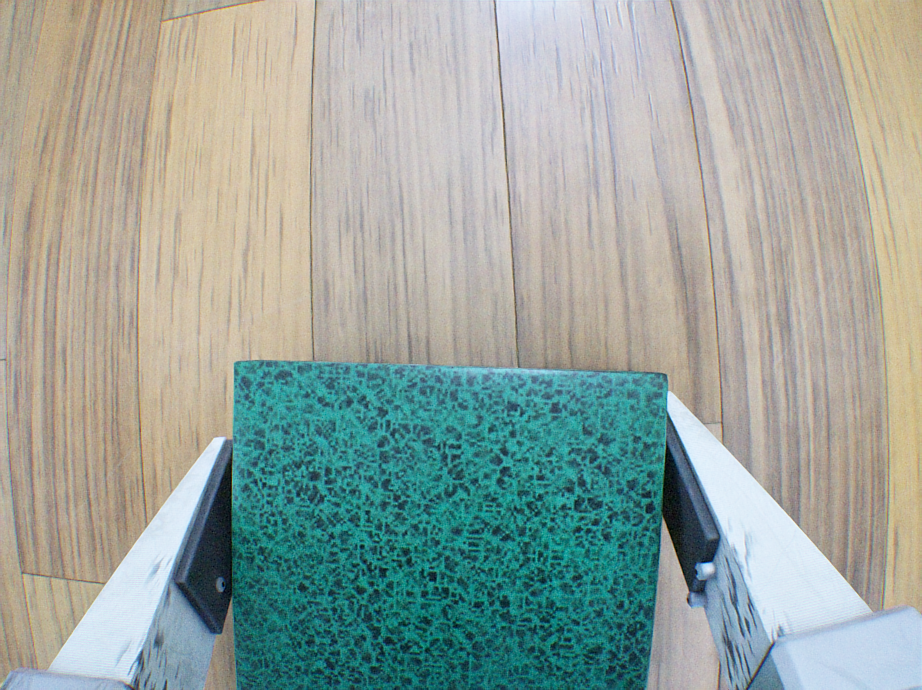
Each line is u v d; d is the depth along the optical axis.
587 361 0.121
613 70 0.123
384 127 0.125
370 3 0.127
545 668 0.086
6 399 0.127
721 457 0.087
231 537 0.098
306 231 0.125
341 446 0.091
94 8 0.131
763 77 0.122
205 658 0.084
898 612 0.057
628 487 0.087
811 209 0.120
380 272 0.124
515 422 0.089
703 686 0.116
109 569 0.124
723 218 0.121
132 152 0.128
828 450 0.117
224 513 0.097
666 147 0.122
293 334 0.124
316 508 0.091
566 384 0.089
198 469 0.099
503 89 0.124
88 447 0.126
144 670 0.068
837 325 0.119
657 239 0.121
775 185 0.121
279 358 0.124
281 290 0.125
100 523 0.125
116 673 0.065
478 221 0.123
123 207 0.128
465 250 0.123
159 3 0.130
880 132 0.120
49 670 0.065
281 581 0.091
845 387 0.118
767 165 0.121
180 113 0.128
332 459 0.091
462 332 0.122
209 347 0.125
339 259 0.124
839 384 0.118
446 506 0.089
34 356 0.127
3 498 0.126
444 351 0.122
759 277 0.120
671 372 0.120
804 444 0.118
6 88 0.132
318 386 0.092
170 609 0.078
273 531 0.091
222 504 0.097
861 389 0.118
